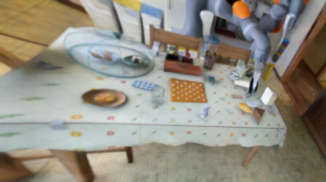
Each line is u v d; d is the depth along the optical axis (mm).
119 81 1012
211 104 1178
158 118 945
